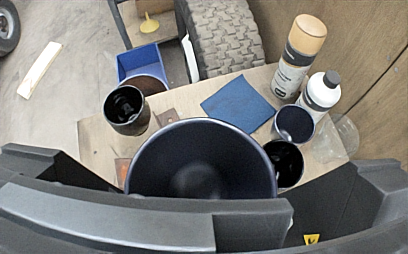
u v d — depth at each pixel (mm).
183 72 1538
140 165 126
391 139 345
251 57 715
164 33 1453
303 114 433
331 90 366
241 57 711
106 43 1685
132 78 1012
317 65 549
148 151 127
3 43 1503
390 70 306
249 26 697
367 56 357
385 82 329
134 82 1044
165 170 181
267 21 732
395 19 247
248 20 696
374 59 340
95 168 473
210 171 204
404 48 254
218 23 686
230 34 693
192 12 692
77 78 1552
